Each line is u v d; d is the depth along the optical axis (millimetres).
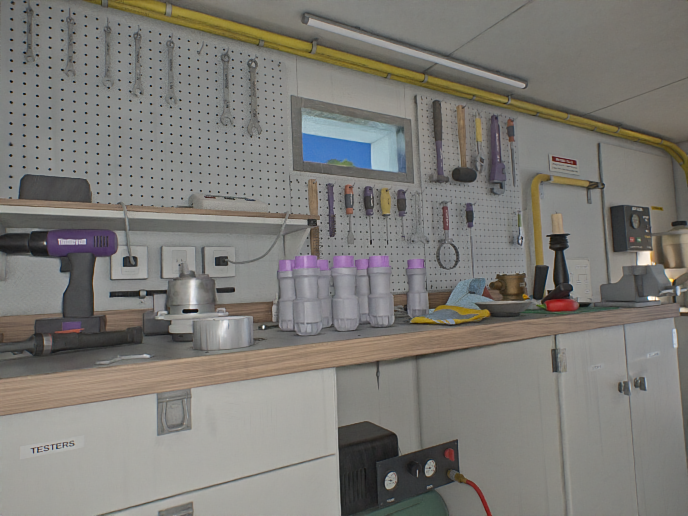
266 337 892
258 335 937
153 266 1182
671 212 2663
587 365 1180
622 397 1254
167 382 636
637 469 1266
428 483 1270
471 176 1717
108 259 1129
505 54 1569
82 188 939
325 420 775
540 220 1960
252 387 713
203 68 1273
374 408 1495
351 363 795
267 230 1255
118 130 1147
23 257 1039
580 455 1136
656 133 2520
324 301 1048
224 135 1290
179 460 650
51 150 1068
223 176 1279
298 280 904
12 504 549
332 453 778
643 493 1273
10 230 1031
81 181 942
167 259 1163
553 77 1764
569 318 1132
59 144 1078
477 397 1351
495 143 1836
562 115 2079
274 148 1367
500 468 1277
